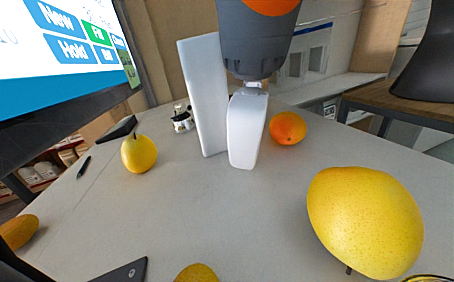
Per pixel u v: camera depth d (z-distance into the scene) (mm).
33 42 89
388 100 501
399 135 1239
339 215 121
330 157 270
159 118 738
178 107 501
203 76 281
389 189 111
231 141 182
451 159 1263
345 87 1109
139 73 904
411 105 446
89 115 123
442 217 161
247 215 211
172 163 368
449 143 1404
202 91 291
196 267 144
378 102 510
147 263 187
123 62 218
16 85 74
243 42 162
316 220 141
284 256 163
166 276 171
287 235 179
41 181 2276
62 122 96
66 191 366
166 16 911
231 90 916
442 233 150
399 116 466
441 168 208
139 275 170
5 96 69
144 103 982
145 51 872
